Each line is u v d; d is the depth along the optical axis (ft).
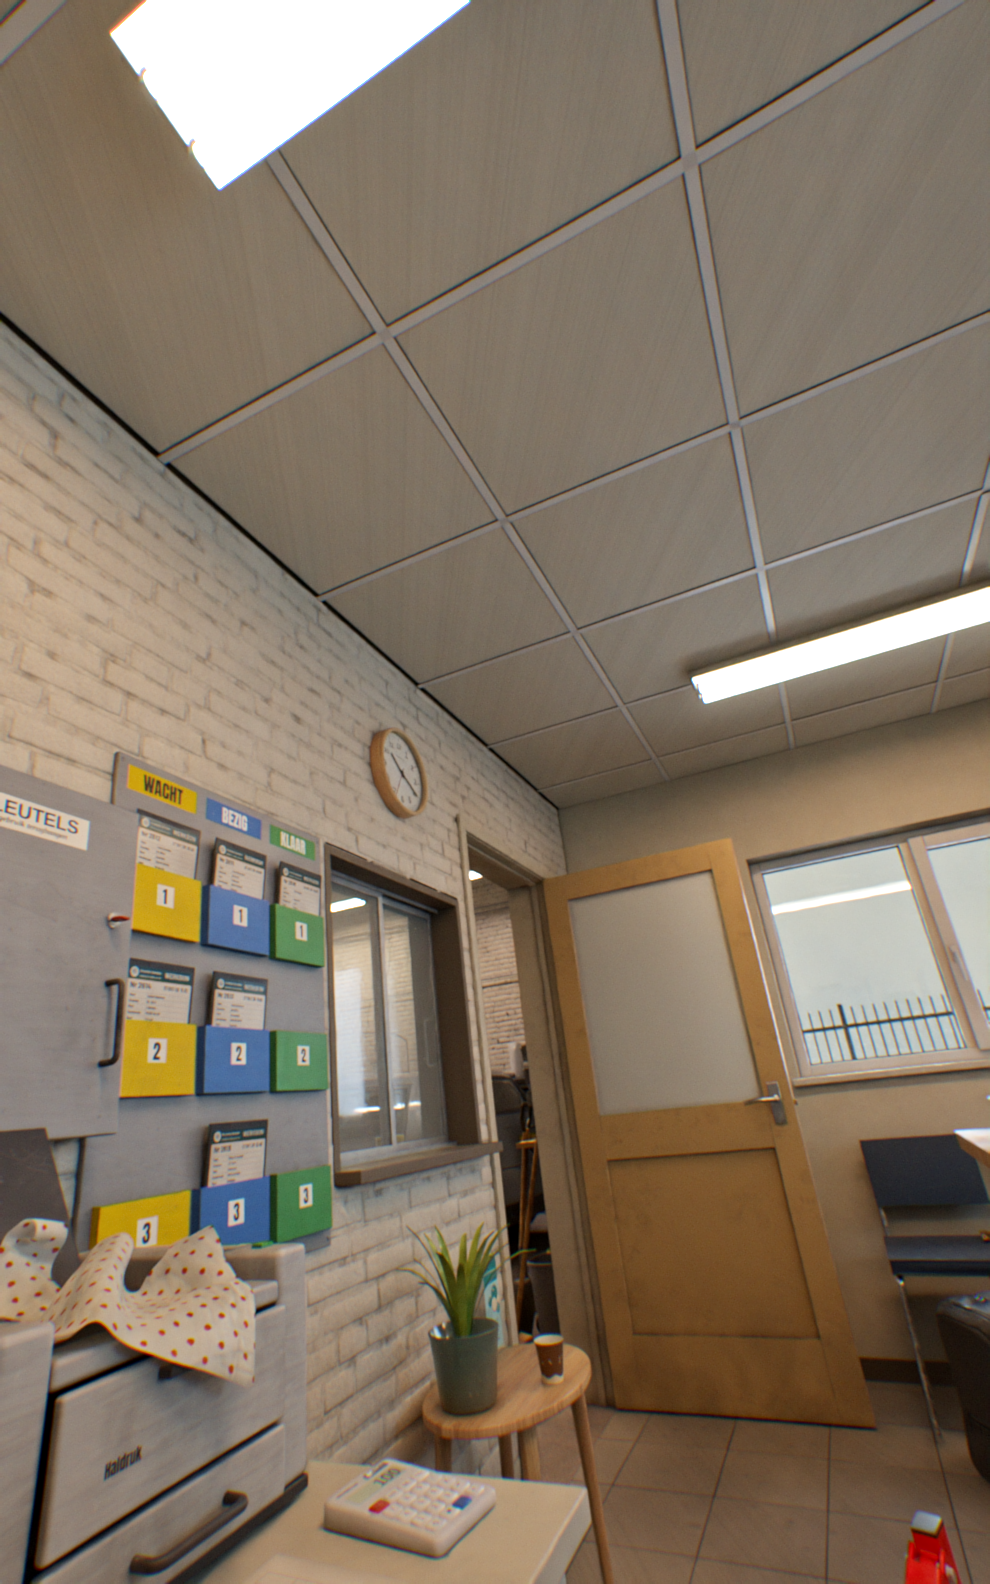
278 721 6.364
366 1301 5.504
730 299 5.035
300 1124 5.277
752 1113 9.495
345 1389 5.082
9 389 4.628
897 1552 6.164
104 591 4.918
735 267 4.842
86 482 5.036
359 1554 2.254
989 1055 10.129
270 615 6.654
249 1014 5.005
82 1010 3.641
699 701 10.320
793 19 3.784
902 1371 9.233
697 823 12.447
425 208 4.352
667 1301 9.313
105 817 4.058
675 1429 8.528
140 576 5.267
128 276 4.543
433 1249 5.911
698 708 10.510
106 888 3.948
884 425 6.158
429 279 4.722
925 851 11.142
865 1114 10.195
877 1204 9.565
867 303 5.164
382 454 5.946
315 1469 2.812
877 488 6.824
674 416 5.873
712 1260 9.236
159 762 4.995
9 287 4.545
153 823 4.641
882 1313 9.493
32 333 4.805
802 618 8.670
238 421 5.528
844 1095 10.368
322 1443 4.789
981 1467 6.981
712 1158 9.577
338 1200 5.515
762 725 11.215
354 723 7.573
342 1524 2.372
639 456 6.215
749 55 3.885
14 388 4.663
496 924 31.447
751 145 4.235
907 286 5.086
